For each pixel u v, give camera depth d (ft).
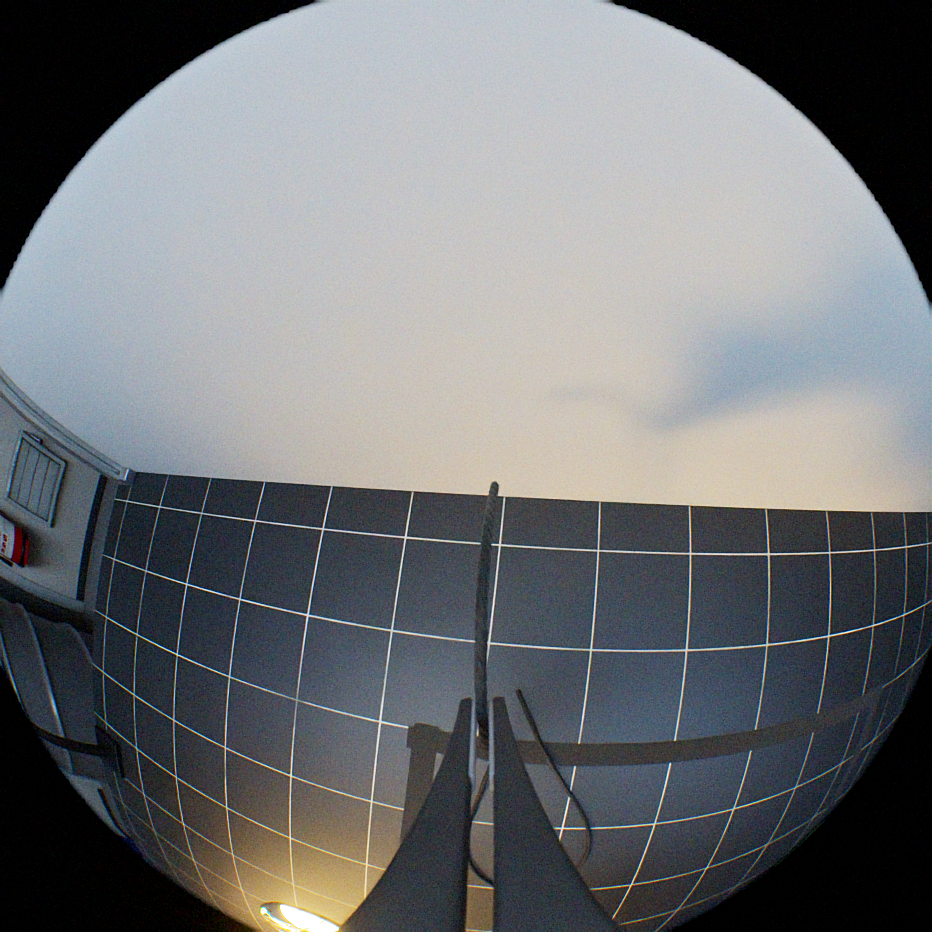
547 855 0.219
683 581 1.053
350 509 1.289
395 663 1.104
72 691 2.303
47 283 0.425
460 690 1.052
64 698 2.105
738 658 0.942
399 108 0.288
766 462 0.820
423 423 0.881
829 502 0.961
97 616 1.314
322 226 0.436
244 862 0.866
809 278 0.361
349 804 0.959
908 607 0.780
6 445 2.762
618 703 0.970
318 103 0.274
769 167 0.248
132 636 1.254
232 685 1.139
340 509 1.295
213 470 1.346
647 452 0.871
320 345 0.665
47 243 0.319
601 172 0.334
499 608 1.117
